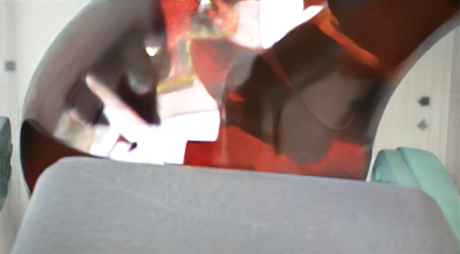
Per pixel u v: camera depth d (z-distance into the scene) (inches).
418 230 3.02
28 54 8.94
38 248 2.68
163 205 3.00
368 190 3.28
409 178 7.24
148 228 2.85
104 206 2.96
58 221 2.83
